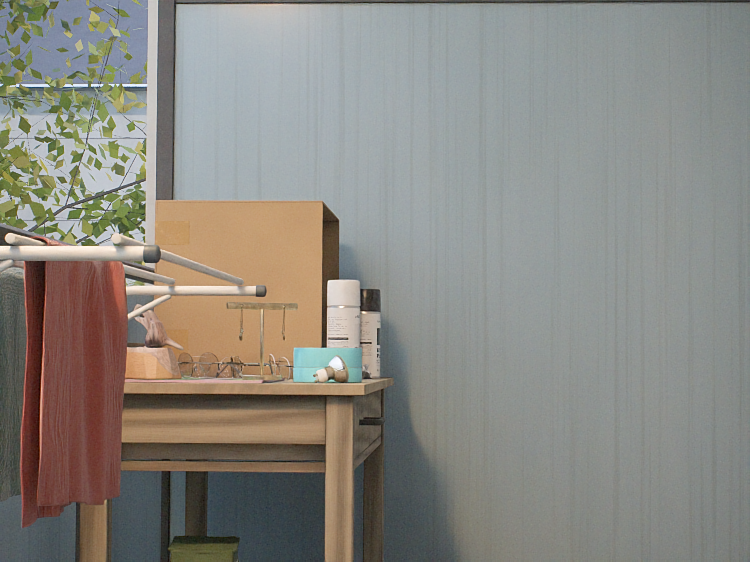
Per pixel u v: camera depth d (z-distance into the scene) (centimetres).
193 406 291.3
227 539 316.5
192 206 356.9
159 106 415.4
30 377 159.1
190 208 356.9
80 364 168.2
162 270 356.6
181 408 291.4
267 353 354.9
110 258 148.2
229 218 356.5
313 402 290.4
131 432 291.6
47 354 158.8
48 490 158.5
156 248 148.0
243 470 294.2
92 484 174.5
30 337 159.2
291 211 356.0
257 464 294.1
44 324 157.2
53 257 148.4
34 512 160.9
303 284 355.2
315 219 355.7
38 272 162.0
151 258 147.9
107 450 180.9
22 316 219.7
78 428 167.5
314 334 354.6
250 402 290.9
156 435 291.4
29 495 158.3
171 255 172.9
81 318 169.0
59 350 161.5
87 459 174.3
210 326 355.7
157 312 356.3
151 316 299.2
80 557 290.1
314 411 290.4
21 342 217.3
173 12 416.3
